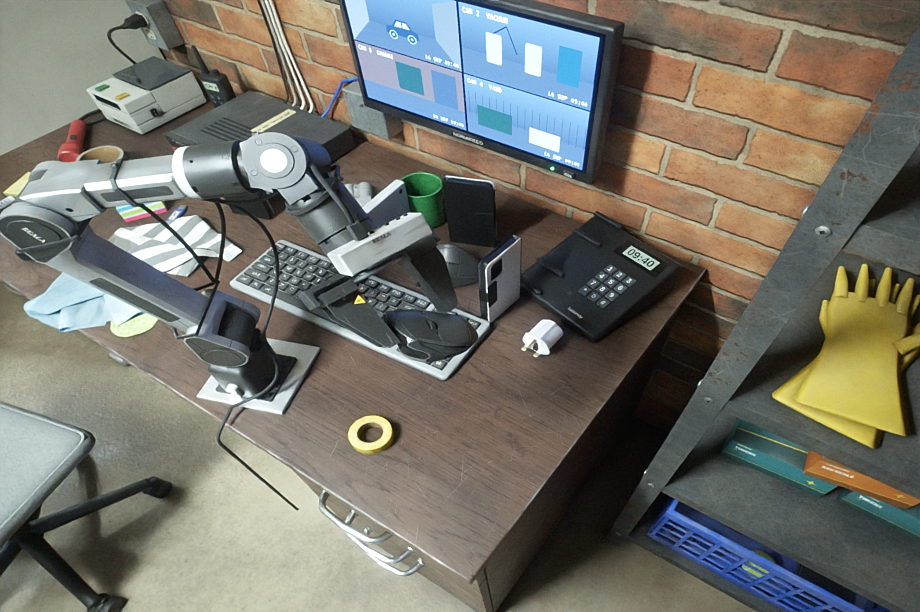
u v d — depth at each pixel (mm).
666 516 1197
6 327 1915
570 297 1002
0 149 1358
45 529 1394
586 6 825
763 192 901
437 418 888
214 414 897
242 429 880
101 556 1450
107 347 981
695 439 841
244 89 1467
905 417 688
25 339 1882
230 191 572
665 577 1404
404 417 890
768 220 934
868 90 715
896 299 827
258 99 1354
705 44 777
